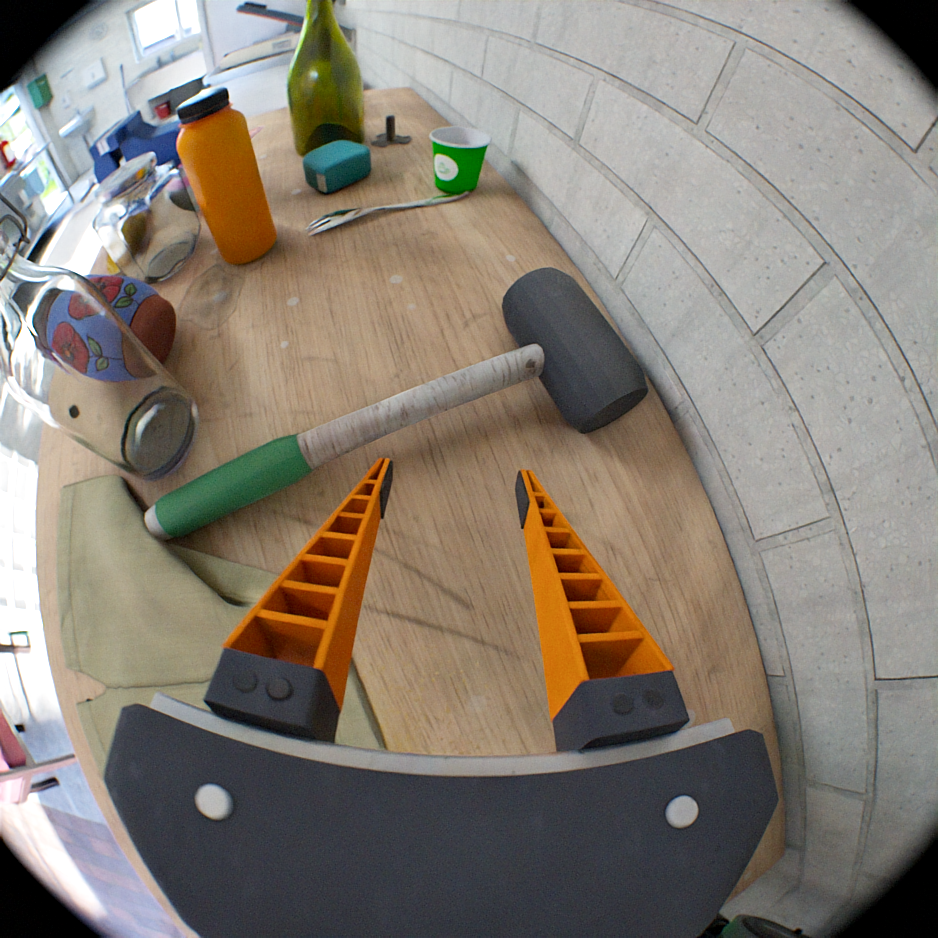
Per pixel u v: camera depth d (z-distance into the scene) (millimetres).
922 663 74
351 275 277
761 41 58
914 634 84
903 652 89
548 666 81
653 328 253
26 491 676
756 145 108
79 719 128
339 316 261
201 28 638
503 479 230
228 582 187
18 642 662
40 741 520
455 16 259
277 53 717
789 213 114
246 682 52
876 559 115
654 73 131
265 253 281
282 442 187
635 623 75
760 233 137
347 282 274
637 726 53
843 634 135
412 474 225
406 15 362
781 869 124
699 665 199
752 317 167
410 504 219
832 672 140
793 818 139
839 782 108
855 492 127
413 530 214
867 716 104
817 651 155
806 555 165
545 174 294
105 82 1151
